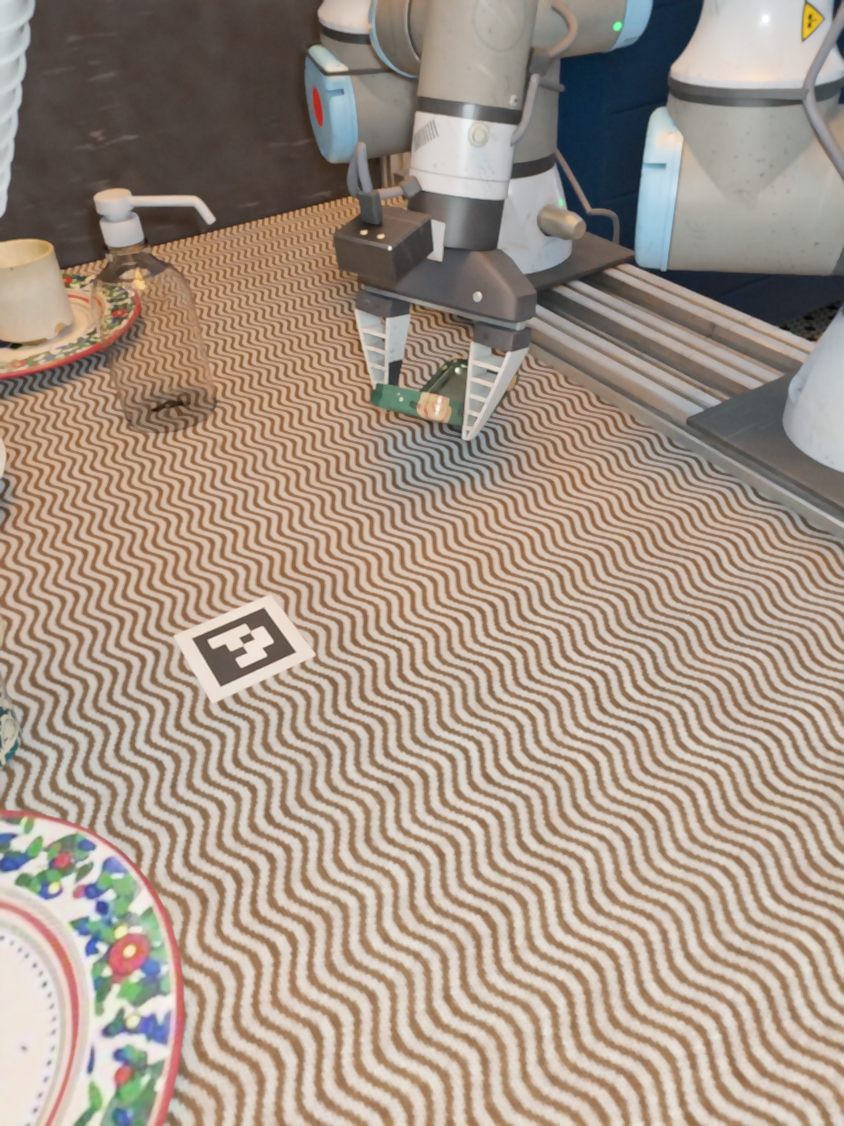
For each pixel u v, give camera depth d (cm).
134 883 38.1
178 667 51.3
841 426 54.8
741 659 49.2
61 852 39.6
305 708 48.3
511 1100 33.1
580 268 83.1
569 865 40.2
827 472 56.0
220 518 62.2
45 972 36.6
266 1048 35.0
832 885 38.8
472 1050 34.5
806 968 36.2
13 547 61.0
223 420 72.6
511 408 71.4
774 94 45.0
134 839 42.6
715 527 58.2
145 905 37.3
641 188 49.9
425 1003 35.9
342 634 52.6
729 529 58.0
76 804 44.4
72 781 45.5
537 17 57.2
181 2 93.4
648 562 55.9
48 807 44.4
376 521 60.9
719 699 47.1
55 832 40.4
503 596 54.3
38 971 36.7
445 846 41.3
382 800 43.5
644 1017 35.0
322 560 58.0
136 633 53.7
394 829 42.2
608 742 45.4
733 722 45.9
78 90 92.4
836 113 47.7
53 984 36.1
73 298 89.6
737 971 36.2
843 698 46.7
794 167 47.4
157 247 104.1
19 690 50.6
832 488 54.7
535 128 77.0
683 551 56.5
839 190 47.1
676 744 45.0
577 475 63.7
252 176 106.6
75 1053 33.5
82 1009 34.6
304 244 102.2
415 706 48.0
